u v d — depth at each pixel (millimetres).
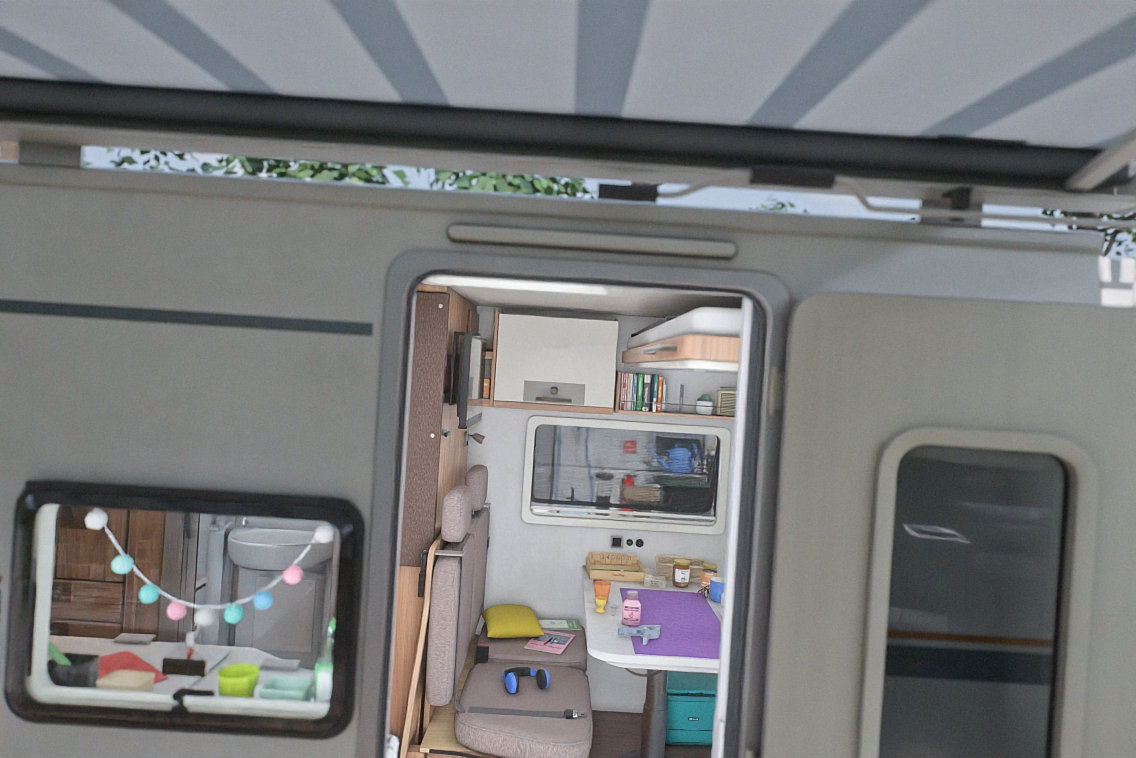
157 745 1415
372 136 1388
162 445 1412
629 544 3719
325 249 1412
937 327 1325
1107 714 1287
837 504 1346
